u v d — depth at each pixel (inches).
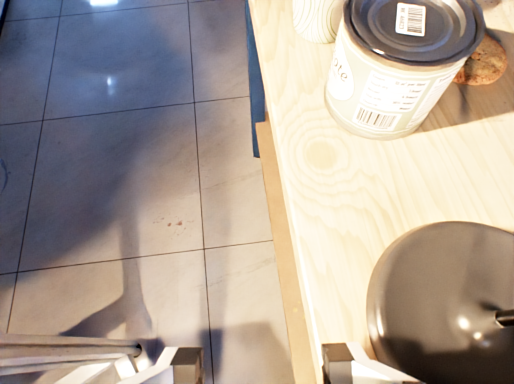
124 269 43.38
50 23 62.99
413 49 8.59
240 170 48.98
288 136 11.20
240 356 38.82
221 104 54.05
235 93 54.91
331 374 4.73
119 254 44.22
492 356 8.13
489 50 12.15
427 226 9.30
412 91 8.96
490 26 13.06
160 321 40.63
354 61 9.08
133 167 49.64
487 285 8.81
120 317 40.93
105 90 55.90
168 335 39.95
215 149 50.57
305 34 12.75
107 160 50.25
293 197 10.28
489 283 8.83
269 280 42.36
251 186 47.87
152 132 52.14
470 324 8.23
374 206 10.09
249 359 38.67
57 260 44.08
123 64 58.23
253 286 42.10
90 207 47.13
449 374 7.98
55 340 23.46
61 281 42.93
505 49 12.55
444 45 8.65
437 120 11.31
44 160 50.53
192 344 39.48
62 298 42.04
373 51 8.36
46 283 42.87
